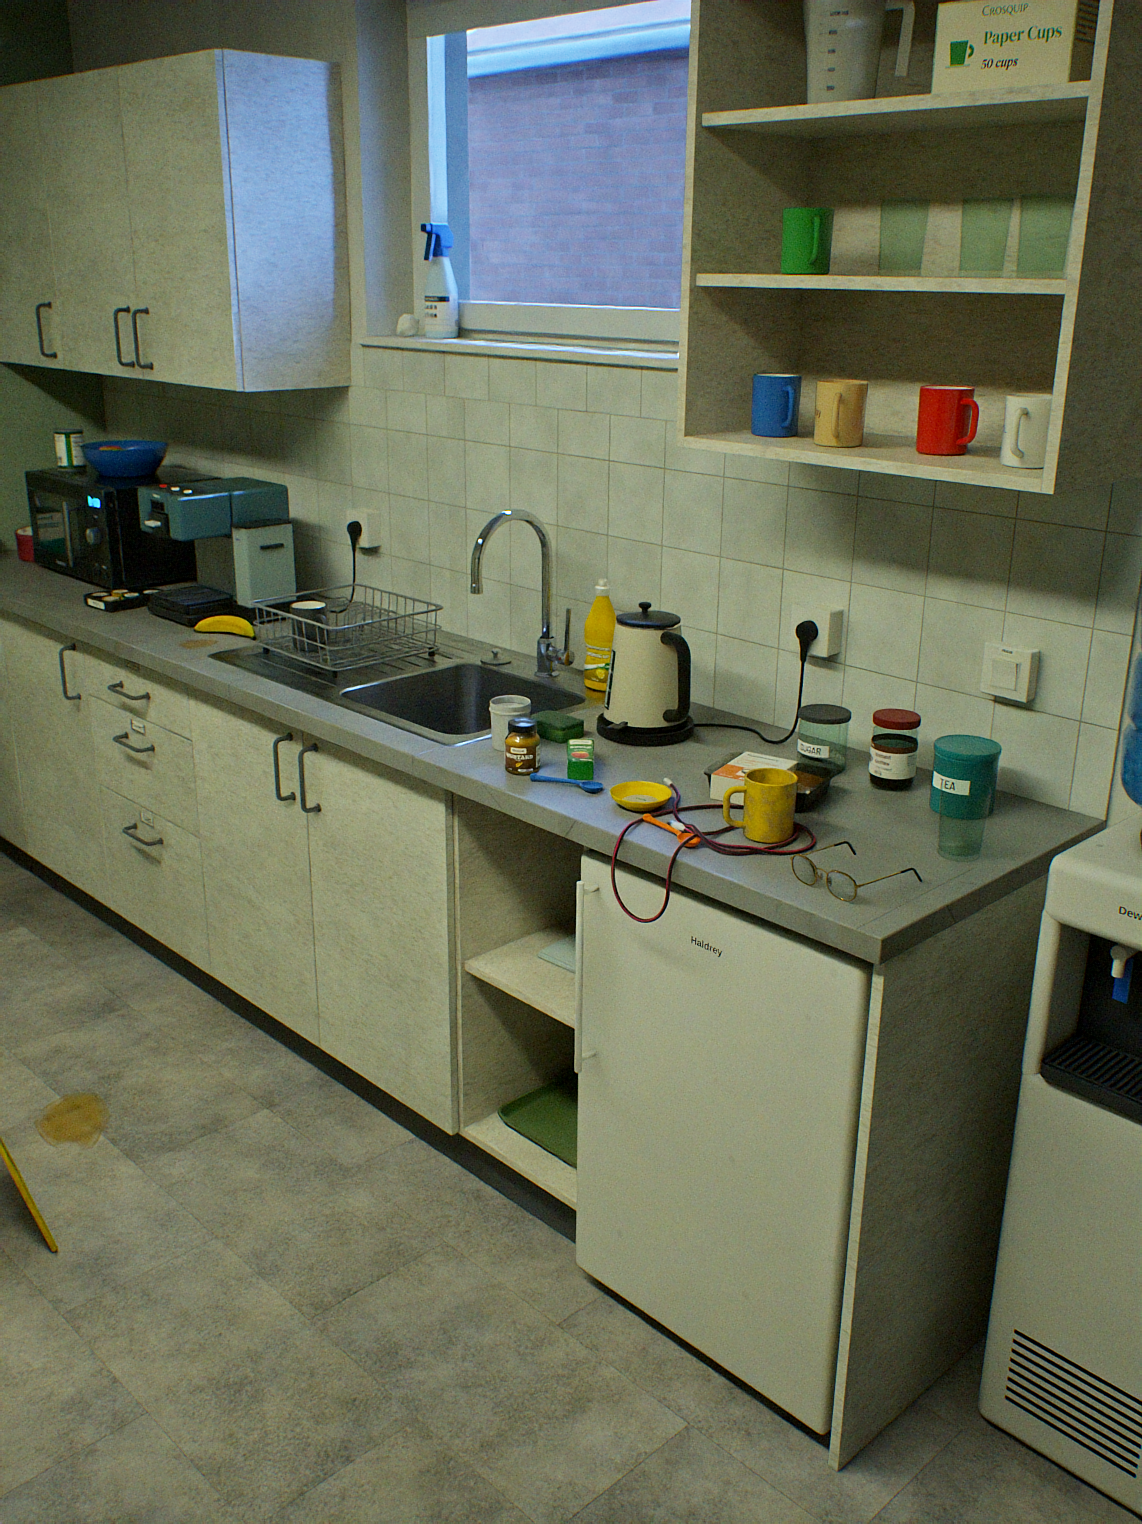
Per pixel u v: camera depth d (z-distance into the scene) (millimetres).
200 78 3017
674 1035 2198
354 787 2729
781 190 2317
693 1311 2317
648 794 2306
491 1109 2806
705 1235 2252
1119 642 2152
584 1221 2478
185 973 3607
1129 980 1959
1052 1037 2022
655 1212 2330
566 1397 2291
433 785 2540
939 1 2126
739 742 2584
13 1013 3437
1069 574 2185
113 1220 2701
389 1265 2588
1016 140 2089
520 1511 2080
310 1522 2058
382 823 2687
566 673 2995
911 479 2348
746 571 2645
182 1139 2952
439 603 3338
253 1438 2204
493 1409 2265
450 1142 2881
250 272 3138
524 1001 2540
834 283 2050
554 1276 2565
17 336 3928
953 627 2354
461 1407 2268
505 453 3053
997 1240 2366
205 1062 3237
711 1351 2307
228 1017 3430
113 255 3449
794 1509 2089
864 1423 2177
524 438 2999
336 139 3205
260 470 3764
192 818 3252
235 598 3414
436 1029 2714
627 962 2239
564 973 2607
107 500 3596
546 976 2595
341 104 3192
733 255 2275
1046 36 1830
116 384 4225
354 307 3330
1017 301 2144
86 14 3892
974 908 1995
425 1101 2801
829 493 2472
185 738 3196
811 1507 2093
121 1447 2185
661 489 2752
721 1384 2321
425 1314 2468
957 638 2353
